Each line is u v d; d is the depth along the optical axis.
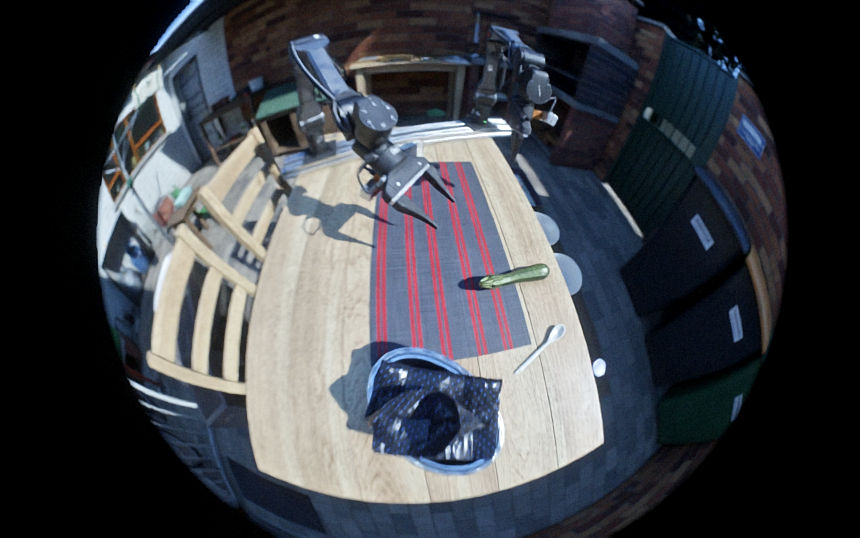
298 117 0.488
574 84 1.964
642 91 1.110
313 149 0.605
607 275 1.295
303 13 1.078
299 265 0.434
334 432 0.237
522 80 0.353
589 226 1.581
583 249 1.426
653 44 0.652
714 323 0.383
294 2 0.885
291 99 1.517
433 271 0.455
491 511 0.382
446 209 0.565
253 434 0.172
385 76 2.081
